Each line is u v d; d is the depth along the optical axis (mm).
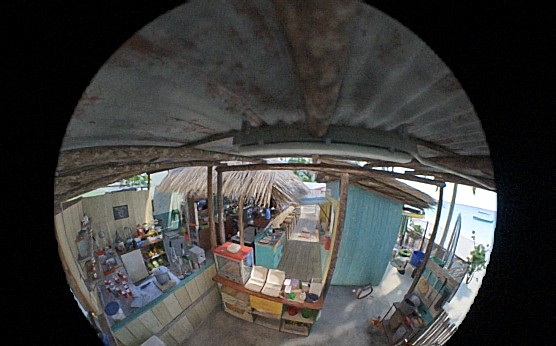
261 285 1571
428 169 786
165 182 2763
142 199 2409
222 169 1725
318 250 4437
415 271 1978
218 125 433
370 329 1182
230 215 5614
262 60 126
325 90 108
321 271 3188
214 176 2207
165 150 435
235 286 1502
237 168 1650
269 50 109
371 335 1057
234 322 1590
